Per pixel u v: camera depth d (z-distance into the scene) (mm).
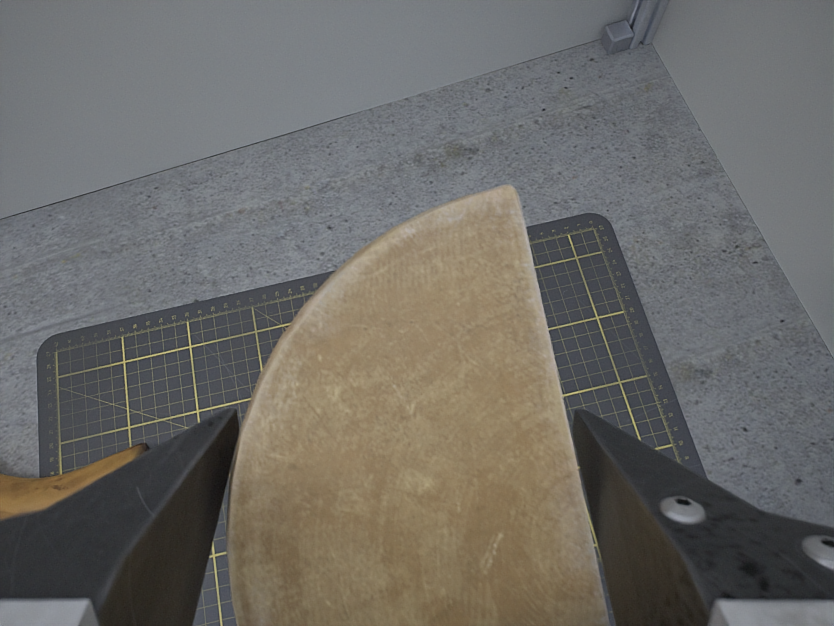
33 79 412
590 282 479
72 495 97
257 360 471
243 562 116
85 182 515
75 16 381
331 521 117
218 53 439
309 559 116
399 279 121
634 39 540
